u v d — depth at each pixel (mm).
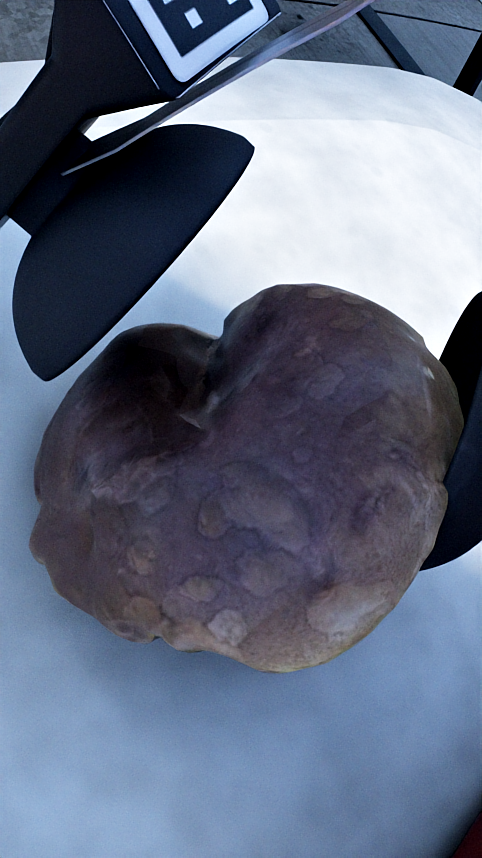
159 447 85
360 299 94
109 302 75
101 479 87
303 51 1270
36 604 100
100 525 85
